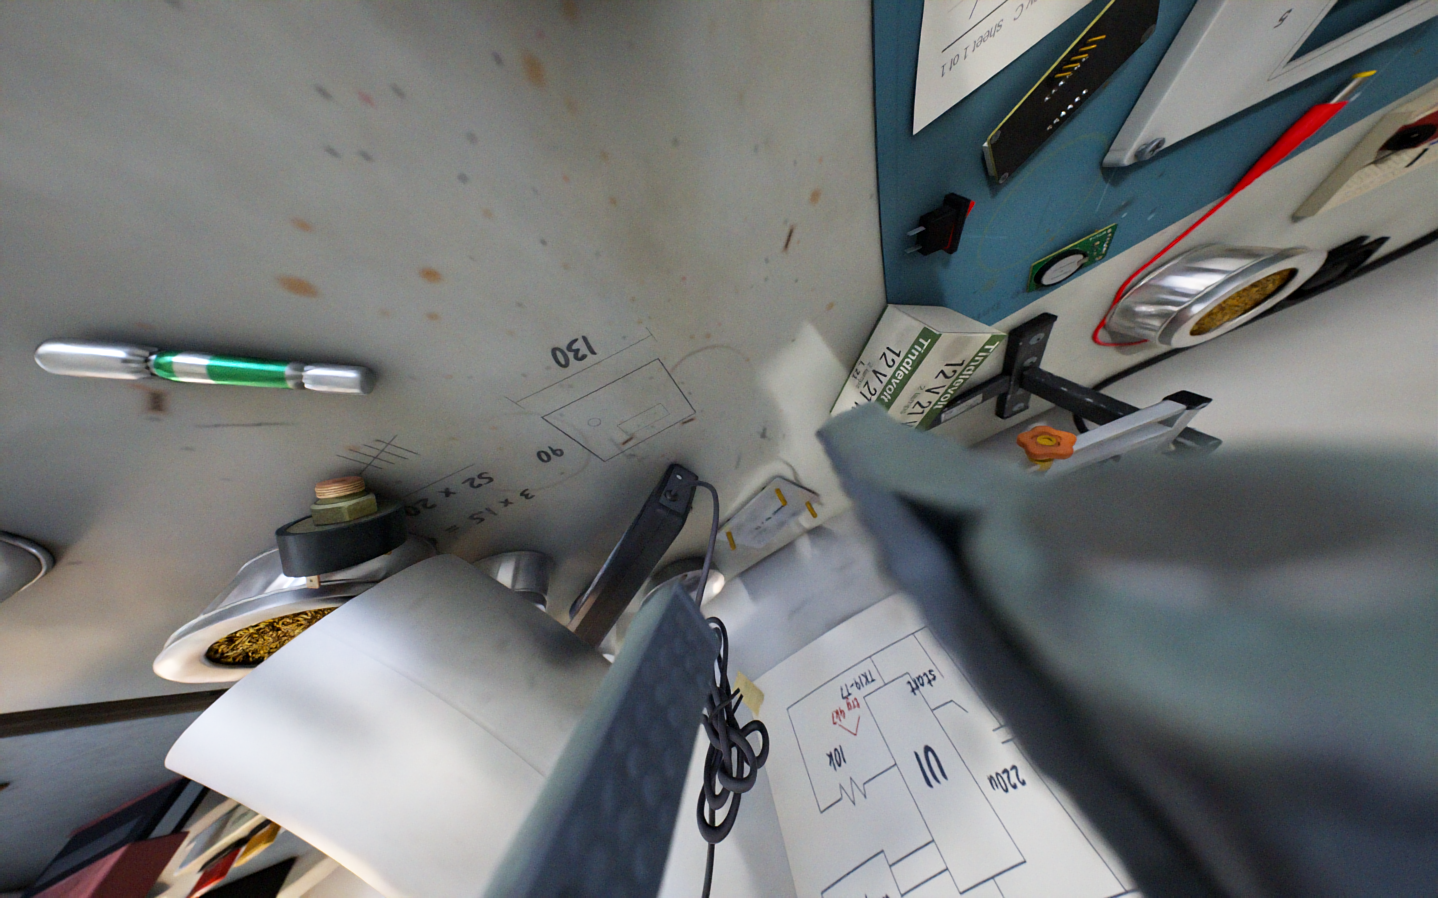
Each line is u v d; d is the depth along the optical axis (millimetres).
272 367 165
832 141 180
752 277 207
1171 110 222
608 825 51
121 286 152
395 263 160
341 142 139
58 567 207
